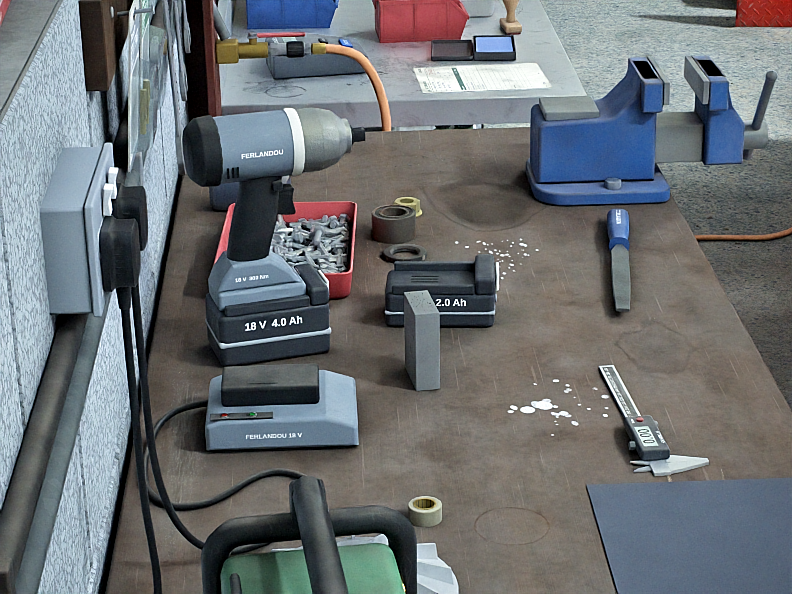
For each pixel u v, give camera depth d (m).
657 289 2.091
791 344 4.057
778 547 1.560
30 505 1.105
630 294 2.079
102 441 1.594
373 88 2.964
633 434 1.729
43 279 1.296
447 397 1.842
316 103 2.898
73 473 1.412
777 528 1.589
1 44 1.318
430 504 1.620
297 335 1.922
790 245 4.609
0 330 1.119
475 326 1.998
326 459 1.724
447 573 1.499
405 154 2.556
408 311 1.859
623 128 2.351
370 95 2.928
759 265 4.489
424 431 1.774
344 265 2.146
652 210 2.331
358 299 2.079
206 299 1.946
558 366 1.905
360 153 2.563
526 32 3.273
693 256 2.183
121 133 1.768
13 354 1.162
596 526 1.600
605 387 1.857
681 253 2.193
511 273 2.143
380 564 1.223
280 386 1.744
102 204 1.344
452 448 1.740
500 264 2.170
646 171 2.375
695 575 1.521
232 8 3.355
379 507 1.256
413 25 3.217
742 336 1.967
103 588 1.569
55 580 1.304
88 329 1.419
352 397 1.783
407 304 1.862
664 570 1.529
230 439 1.730
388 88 2.962
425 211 2.342
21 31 1.351
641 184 2.369
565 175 2.372
